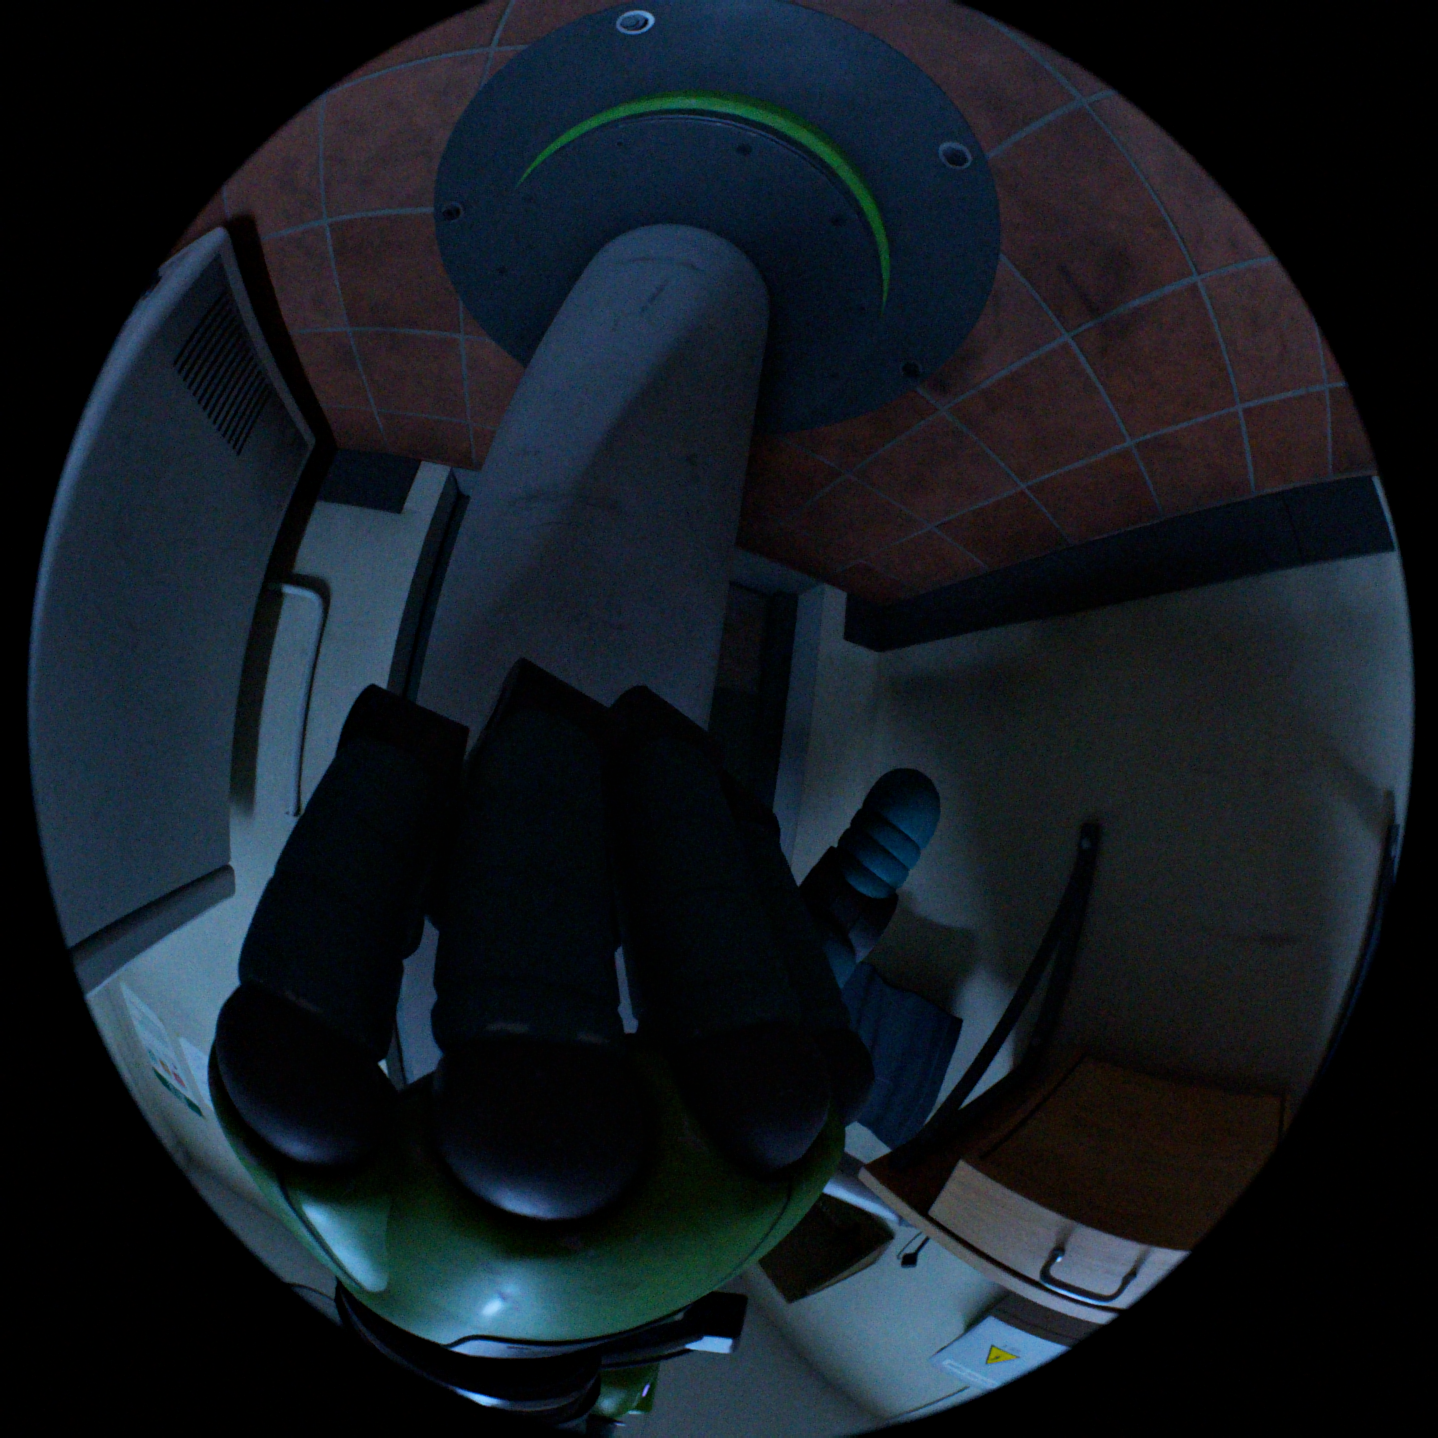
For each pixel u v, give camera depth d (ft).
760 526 2.784
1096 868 1.636
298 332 0.875
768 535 2.884
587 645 0.493
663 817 0.168
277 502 1.390
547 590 0.482
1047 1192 0.502
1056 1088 1.059
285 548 1.764
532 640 0.474
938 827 2.752
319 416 1.536
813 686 3.373
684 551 0.574
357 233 0.555
